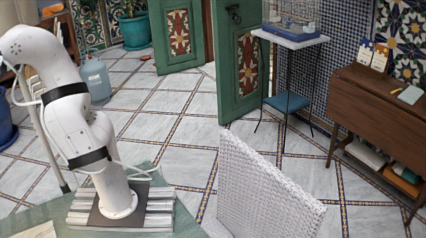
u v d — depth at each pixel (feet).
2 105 7.930
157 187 3.131
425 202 5.438
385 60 5.176
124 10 15.061
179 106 9.712
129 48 14.503
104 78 9.685
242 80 8.340
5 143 8.500
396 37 5.049
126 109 9.792
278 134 8.144
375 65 5.398
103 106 10.082
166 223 2.725
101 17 14.556
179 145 8.027
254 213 3.243
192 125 8.771
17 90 12.120
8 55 1.706
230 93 8.233
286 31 6.100
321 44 6.463
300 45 5.857
